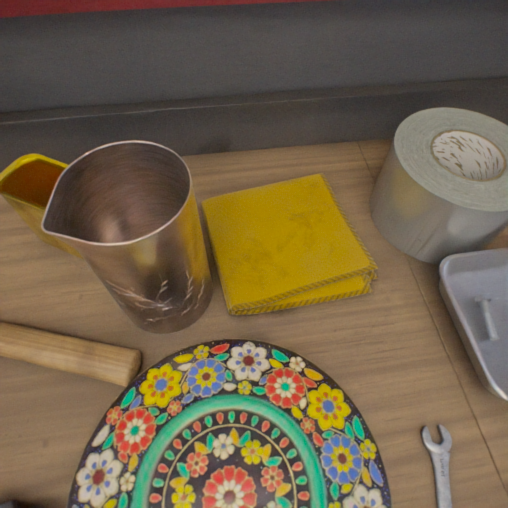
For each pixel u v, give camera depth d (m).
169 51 0.374
